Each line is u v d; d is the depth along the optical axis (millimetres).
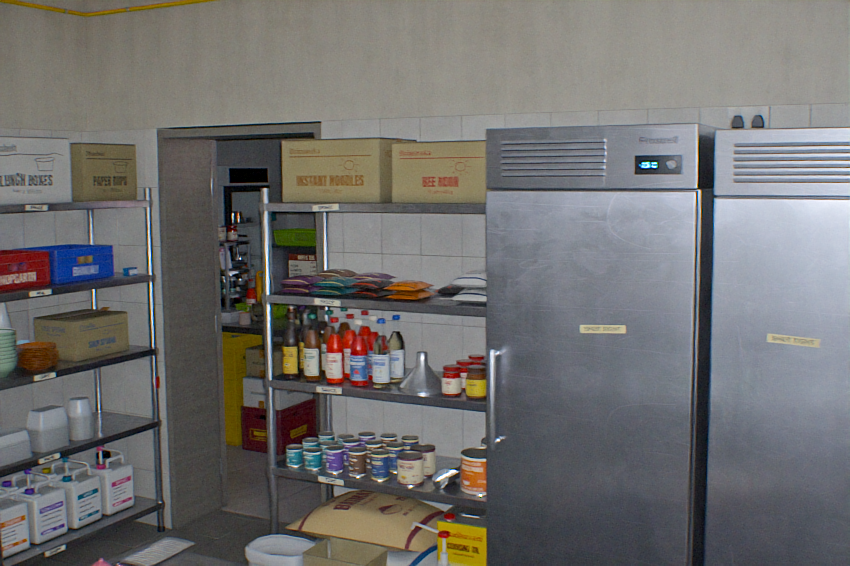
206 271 5264
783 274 2871
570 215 3136
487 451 3356
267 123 4622
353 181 3922
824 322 2830
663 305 3026
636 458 3113
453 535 3821
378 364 3905
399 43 4255
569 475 3225
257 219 8911
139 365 5142
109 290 5190
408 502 4199
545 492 3271
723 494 3015
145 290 5070
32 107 4830
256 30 4595
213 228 5306
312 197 4012
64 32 4985
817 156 2798
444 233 4239
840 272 2796
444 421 4329
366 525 4038
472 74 4111
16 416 4817
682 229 2976
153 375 5020
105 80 5067
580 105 3909
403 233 4332
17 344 4566
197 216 5180
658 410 3065
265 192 4042
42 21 4856
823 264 2816
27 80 4794
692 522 3109
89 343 4710
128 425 4948
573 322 3167
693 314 2988
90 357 4719
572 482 3222
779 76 3550
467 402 3699
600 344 3132
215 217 5313
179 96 4848
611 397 3132
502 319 3282
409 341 4372
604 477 3169
